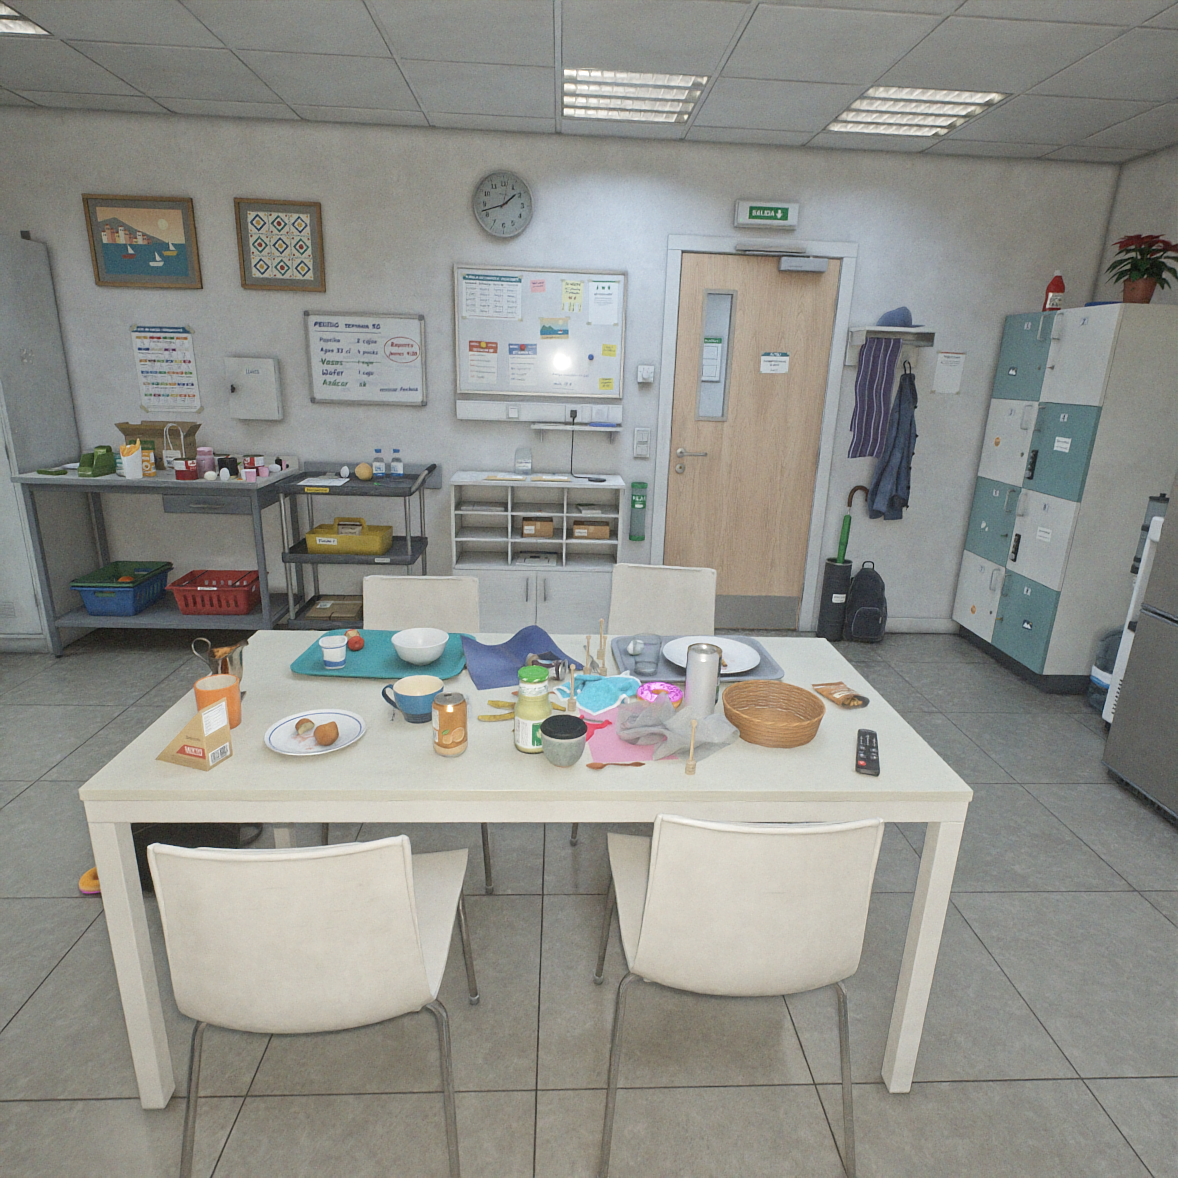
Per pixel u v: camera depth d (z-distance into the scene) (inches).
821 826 44.53
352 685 67.48
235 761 54.24
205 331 147.76
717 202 145.54
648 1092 61.43
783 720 63.28
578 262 147.45
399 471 149.25
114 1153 55.36
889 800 53.55
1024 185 147.37
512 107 126.55
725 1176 55.23
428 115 133.16
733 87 114.31
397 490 138.42
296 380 151.28
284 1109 59.02
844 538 163.91
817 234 148.12
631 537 160.89
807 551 167.22
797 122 129.17
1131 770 106.69
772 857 45.09
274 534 160.19
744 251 147.17
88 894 81.53
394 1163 55.34
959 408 159.57
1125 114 120.03
